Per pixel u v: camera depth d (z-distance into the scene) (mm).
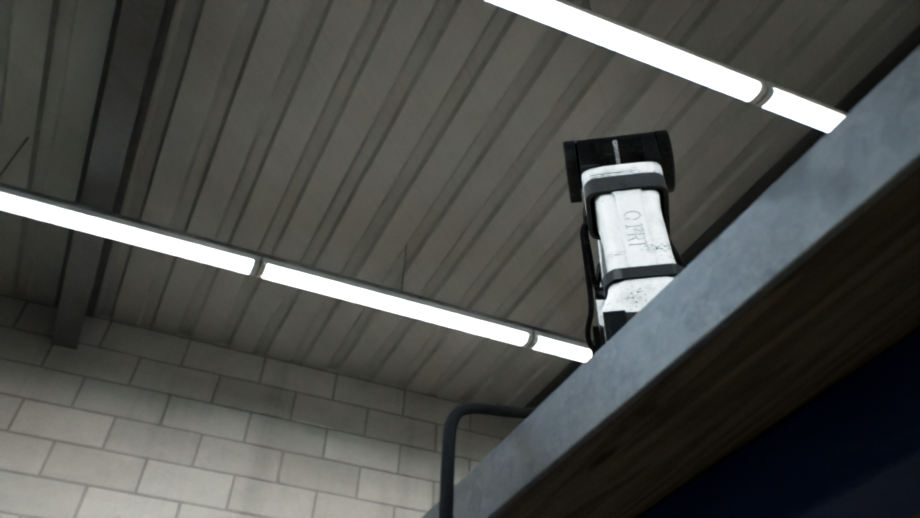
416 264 3999
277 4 2967
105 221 3238
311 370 4637
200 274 4078
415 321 4338
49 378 3982
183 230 3869
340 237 3863
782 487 297
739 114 3320
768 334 273
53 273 4074
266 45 3095
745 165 3522
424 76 3191
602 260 843
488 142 3455
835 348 278
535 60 3156
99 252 3605
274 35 3062
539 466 345
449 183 3632
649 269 595
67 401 3935
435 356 4562
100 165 3231
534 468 348
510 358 4588
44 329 4156
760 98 2729
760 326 270
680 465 339
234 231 3853
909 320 267
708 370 289
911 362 266
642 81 3223
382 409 4642
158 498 3781
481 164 3521
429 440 4619
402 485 4343
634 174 691
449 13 3007
